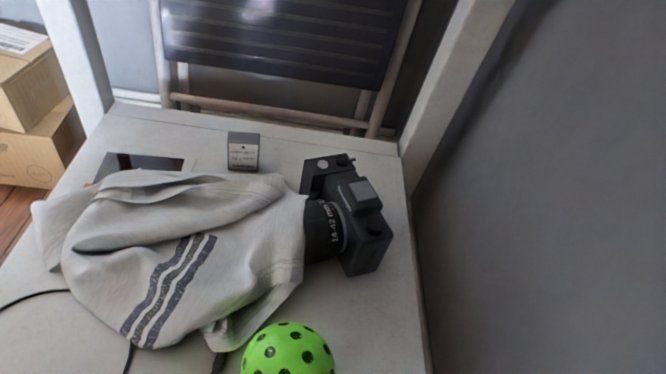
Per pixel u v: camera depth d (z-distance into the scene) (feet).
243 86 2.490
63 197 1.310
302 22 1.824
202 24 1.881
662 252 0.737
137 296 1.152
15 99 1.945
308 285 1.293
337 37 1.853
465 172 1.579
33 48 2.051
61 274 1.237
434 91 1.484
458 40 1.329
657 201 0.761
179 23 1.890
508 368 1.120
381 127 2.587
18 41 2.078
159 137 1.685
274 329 0.962
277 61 1.964
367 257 1.231
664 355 0.707
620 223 0.831
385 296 1.292
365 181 1.237
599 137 0.923
